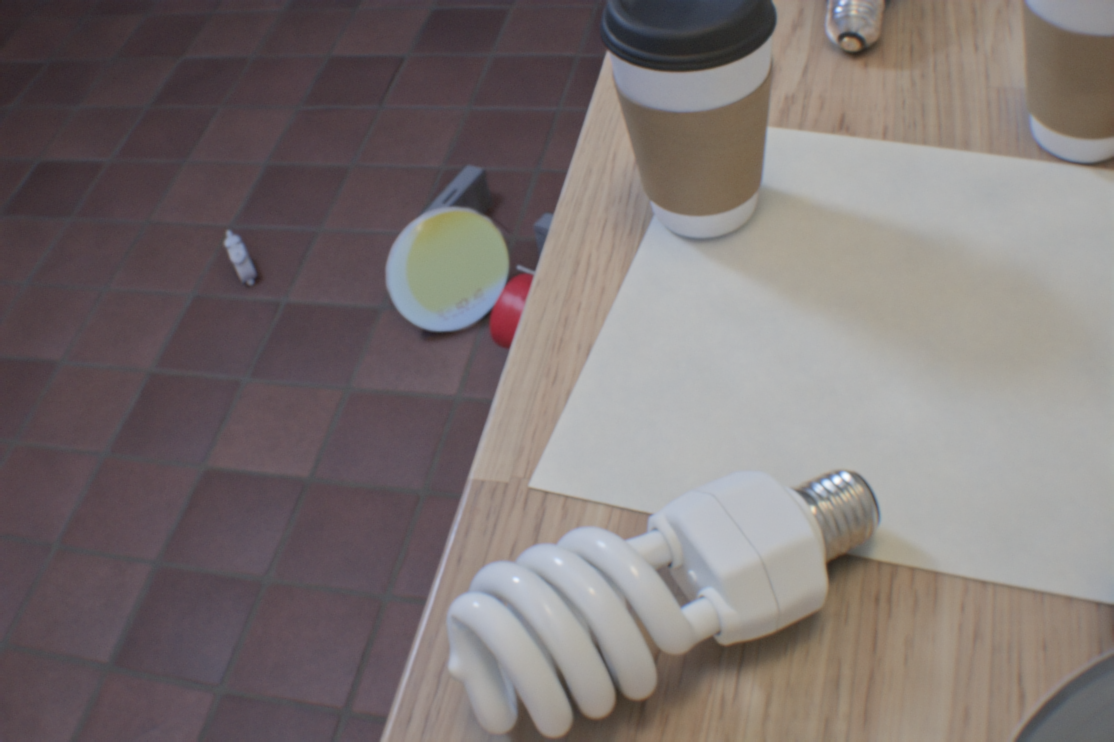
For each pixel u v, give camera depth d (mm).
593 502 457
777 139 582
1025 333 476
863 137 575
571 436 480
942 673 385
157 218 2142
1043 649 383
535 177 2050
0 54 2658
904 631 398
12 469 1782
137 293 2011
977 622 395
